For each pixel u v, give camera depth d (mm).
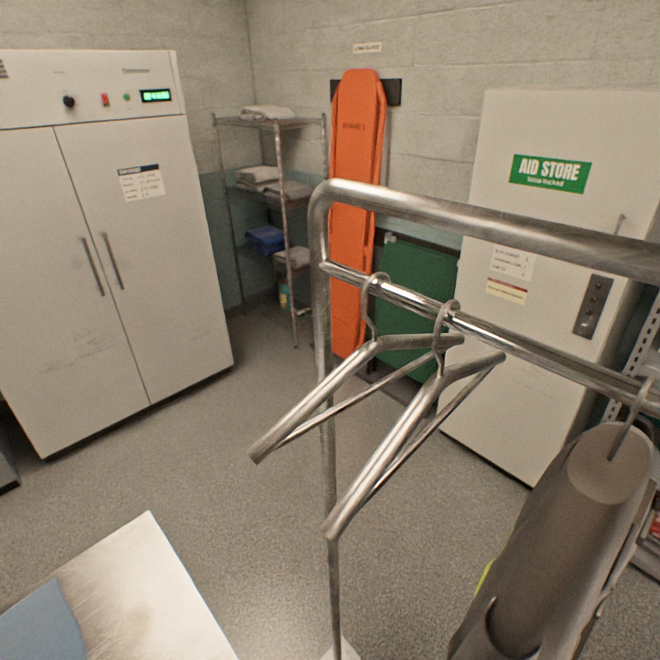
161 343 2411
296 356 3077
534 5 1559
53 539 1901
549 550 370
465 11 1744
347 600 1648
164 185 2085
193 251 2329
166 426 2497
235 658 770
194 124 2770
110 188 1923
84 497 2088
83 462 2280
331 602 1209
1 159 1623
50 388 2079
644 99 1145
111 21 2265
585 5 1451
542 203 1448
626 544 423
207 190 3008
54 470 2238
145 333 2318
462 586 1680
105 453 2330
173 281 2315
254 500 2046
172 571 909
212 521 1956
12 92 1572
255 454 544
